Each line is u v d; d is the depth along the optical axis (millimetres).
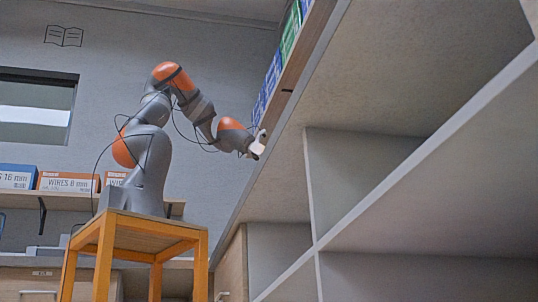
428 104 970
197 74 3317
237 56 3475
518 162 588
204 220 2816
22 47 3110
